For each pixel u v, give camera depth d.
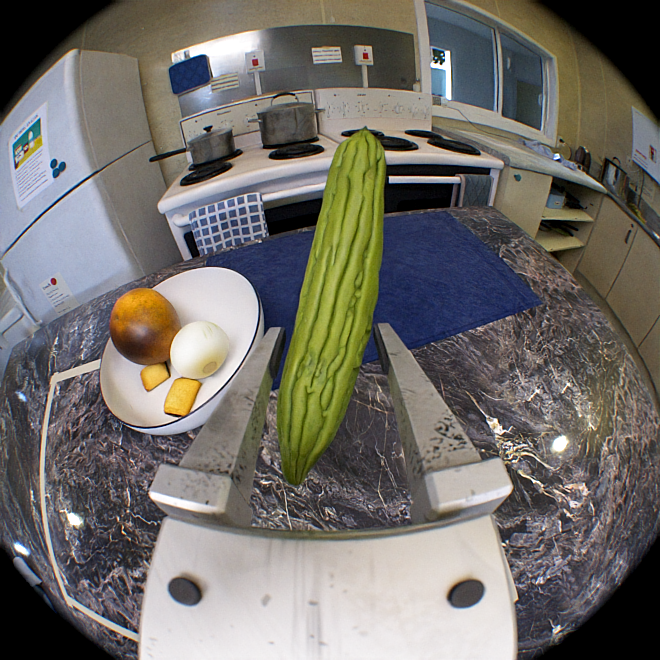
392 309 0.449
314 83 0.879
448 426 0.069
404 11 0.530
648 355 0.780
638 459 0.170
